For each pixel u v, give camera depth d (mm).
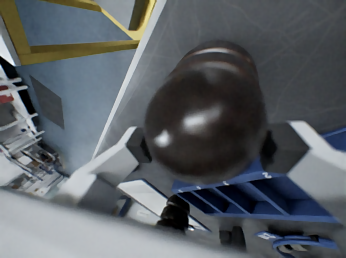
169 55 97
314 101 82
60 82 1722
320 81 75
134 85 129
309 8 60
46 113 2600
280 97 88
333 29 61
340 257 196
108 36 1049
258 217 164
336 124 86
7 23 280
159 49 97
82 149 3262
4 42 295
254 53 78
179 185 207
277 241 209
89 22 1033
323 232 170
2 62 1953
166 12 81
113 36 1033
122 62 1159
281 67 77
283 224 196
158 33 90
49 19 1154
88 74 1423
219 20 74
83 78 1497
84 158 3746
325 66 70
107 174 57
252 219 224
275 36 70
